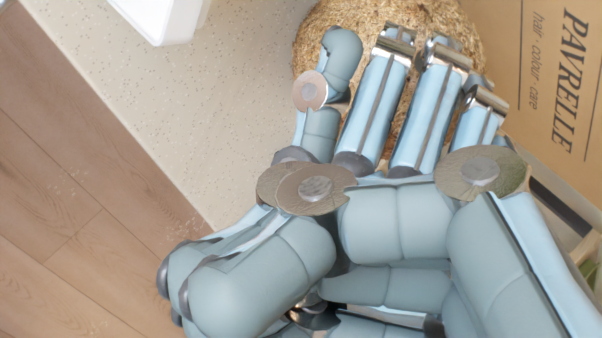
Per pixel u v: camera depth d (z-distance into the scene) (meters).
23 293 1.839
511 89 0.563
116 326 2.186
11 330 1.893
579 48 0.458
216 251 0.137
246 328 0.119
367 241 0.127
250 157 0.540
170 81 0.444
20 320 1.893
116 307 2.129
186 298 0.123
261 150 0.543
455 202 0.122
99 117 1.655
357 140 0.321
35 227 1.730
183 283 0.124
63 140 1.627
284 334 0.166
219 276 0.120
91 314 2.073
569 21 0.448
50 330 1.998
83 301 2.015
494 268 0.109
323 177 0.133
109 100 0.422
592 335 0.096
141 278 2.121
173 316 0.155
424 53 0.373
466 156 0.129
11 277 1.777
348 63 0.332
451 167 0.128
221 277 0.120
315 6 0.465
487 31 0.536
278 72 0.502
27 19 1.380
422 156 0.318
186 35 0.328
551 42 0.479
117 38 0.399
